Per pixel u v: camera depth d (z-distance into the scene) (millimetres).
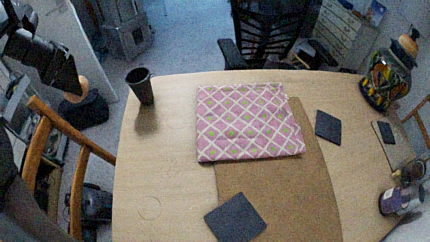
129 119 464
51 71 209
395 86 336
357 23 1084
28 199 82
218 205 339
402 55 278
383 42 1058
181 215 327
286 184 352
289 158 387
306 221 299
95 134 1284
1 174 54
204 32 2129
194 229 310
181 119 461
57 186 969
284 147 393
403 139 387
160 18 2487
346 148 397
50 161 938
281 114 450
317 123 440
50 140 1109
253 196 342
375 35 1103
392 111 474
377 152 378
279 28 862
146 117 466
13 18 98
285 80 545
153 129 445
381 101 435
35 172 265
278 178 361
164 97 506
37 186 902
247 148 396
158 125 451
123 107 1437
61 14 655
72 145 1220
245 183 359
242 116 452
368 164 360
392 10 738
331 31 1538
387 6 783
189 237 300
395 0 623
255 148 395
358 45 1269
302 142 405
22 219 62
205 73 561
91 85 1206
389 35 931
